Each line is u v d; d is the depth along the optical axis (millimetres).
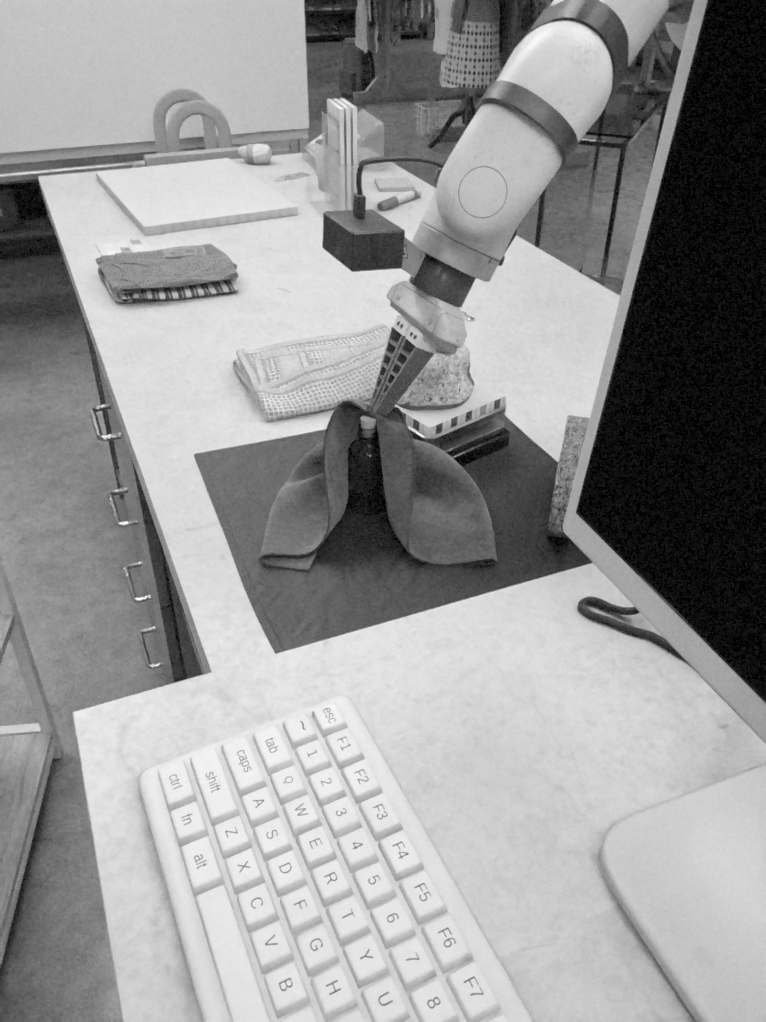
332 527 796
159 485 888
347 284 1361
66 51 2158
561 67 618
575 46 616
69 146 2275
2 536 2203
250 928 417
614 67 652
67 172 2321
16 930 1362
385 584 761
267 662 587
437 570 778
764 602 395
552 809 494
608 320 1253
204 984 399
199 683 571
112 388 1064
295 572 774
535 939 432
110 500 1443
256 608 734
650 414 451
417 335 753
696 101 392
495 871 462
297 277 1385
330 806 467
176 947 427
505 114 632
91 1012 1262
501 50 5634
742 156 372
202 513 848
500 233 676
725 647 423
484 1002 383
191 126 2371
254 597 745
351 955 402
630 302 454
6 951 1334
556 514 773
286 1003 386
